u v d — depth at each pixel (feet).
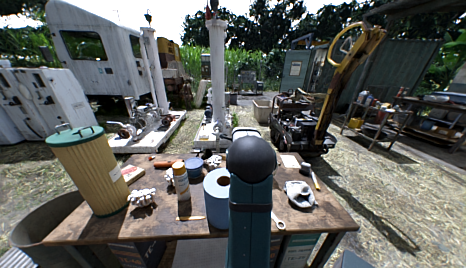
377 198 5.838
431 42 14.640
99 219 1.990
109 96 14.485
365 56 4.658
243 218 0.803
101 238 1.775
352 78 15.862
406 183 6.667
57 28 11.119
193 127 12.172
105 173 1.830
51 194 5.632
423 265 3.844
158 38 21.792
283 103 8.557
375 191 6.176
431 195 6.049
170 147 9.106
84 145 1.585
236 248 0.815
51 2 10.437
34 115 8.500
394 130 12.642
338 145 9.891
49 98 8.214
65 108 8.810
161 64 18.336
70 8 10.637
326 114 6.353
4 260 3.112
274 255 2.723
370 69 12.792
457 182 6.811
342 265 0.701
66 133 1.653
